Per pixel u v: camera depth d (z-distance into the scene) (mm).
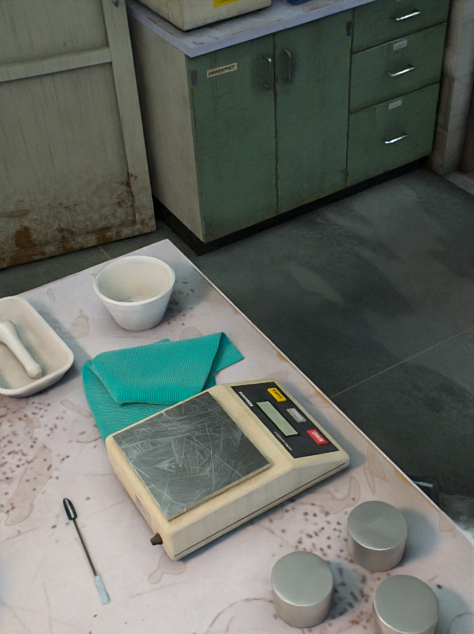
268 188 3083
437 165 3495
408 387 2596
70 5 2717
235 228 3100
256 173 3016
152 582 1090
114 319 1454
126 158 3071
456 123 3372
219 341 1418
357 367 2672
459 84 3265
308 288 2985
